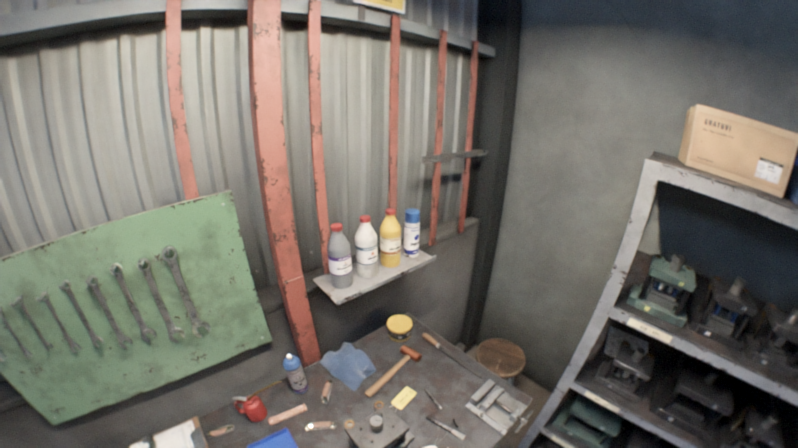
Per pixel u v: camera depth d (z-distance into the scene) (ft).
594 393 2.927
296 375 3.033
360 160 4.009
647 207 2.133
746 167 1.655
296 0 2.285
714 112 1.768
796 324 1.229
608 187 4.119
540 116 4.676
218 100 2.468
